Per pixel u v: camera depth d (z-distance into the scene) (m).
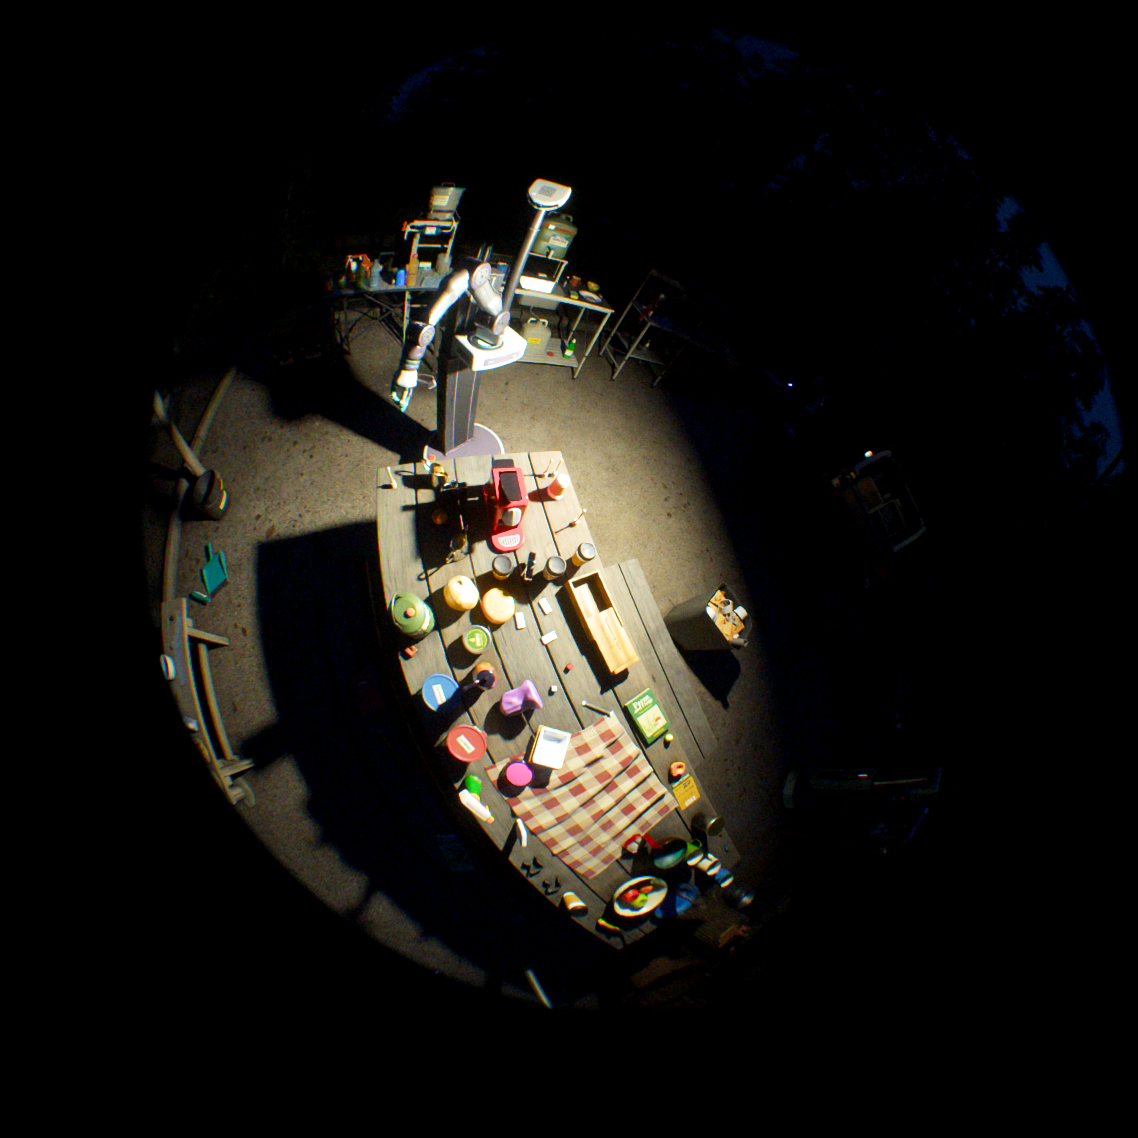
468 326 0.820
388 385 1.502
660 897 0.364
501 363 0.931
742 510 3.110
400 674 0.939
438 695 0.511
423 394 1.659
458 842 0.420
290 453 0.875
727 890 0.813
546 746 0.610
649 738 0.777
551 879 0.346
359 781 0.483
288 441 0.872
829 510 3.807
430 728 0.490
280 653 0.514
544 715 0.681
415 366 0.528
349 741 0.581
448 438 1.281
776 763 1.758
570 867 0.403
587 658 0.838
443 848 0.367
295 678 0.527
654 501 2.413
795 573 3.194
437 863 0.300
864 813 0.959
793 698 2.230
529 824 0.458
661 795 0.685
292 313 0.572
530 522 0.953
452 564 0.745
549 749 0.609
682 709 1.216
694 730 1.183
